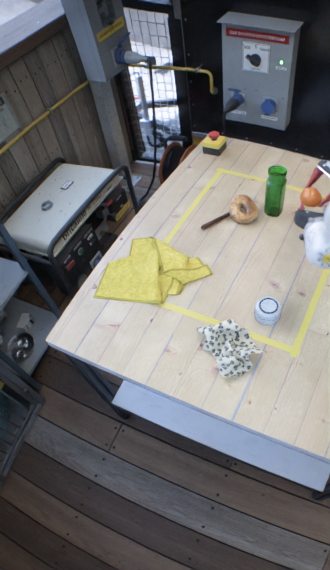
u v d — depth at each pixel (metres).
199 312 0.970
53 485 1.460
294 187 1.177
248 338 0.930
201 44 1.453
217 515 1.419
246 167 1.226
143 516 1.416
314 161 1.247
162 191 1.176
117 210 1.632
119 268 1.031
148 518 1.414
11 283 1.258
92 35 1.255
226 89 1.554
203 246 1.065
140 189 2.195
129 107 1.938
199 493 1.456
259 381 0.891
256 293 0.993
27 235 1.342
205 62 1.531
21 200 1.577
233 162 1.240
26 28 1.255
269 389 0.882
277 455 1.284
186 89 1.701
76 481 1.470
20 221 1.382
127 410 1.359
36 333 1.604
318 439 0.832
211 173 1.212
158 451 1.526
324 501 1.436
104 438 1.548
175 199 1.156
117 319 0.966
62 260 1.402
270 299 0.938
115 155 1.979
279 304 0.933
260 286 1.003
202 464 1.504
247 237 1.078
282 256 1.047
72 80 1.496
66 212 1.385
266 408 0.863
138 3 1.397
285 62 1.334
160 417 1.343
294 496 1.447
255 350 0.869
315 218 0.741
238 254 1.050
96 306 0.984
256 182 1.188
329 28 1.230
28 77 1.293
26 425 1.537
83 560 1.334
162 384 0.889
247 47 1.324
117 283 1.012
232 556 1.353
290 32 1.197
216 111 1.791
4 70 1.205
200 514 1.421
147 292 0.986
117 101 1.864
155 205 1.146
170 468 1.498
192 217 1.117
